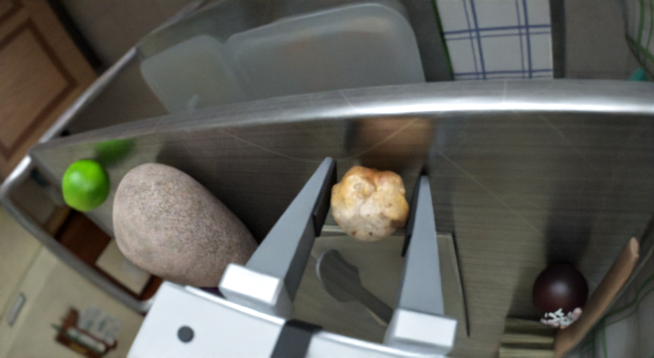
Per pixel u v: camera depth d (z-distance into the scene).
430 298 0.113
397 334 0.102
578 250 0.152
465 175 0.145
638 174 0.103
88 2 1.288
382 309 0.278
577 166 0.116
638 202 0.112
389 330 0.112
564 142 0.111
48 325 2.223
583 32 0.723
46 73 1.303
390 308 0.288
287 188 0.209
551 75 0.350
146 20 1.280
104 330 2.585
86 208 0.294
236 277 0.117
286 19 0.478
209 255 0.213
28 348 1.995
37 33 1.221
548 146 0.115
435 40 0.422
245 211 0.258
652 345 0.123
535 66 0.350
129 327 3.016
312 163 0.180
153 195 0.204
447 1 0.338
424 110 0.116
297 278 0.140
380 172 0.154
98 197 0.297
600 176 0.113
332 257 0.232
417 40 0.432
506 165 0.132
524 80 0.108
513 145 0.123
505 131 0.119
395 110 0.121
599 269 0.157
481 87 0.113
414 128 0.136
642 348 0.136
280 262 0.125
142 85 1.665
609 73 0.764
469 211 0.163
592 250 0.148
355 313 0.370
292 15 0.469
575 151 0.111
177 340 0.098
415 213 0.140
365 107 0.129
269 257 0.127
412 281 0.118
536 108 0.097
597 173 0.113
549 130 0.110
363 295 0.256
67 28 1.406
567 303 0.145
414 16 0.406
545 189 0.132
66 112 0.516
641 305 0.157
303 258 0.143
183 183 0.221
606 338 0.196
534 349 0.232
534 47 0.333
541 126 0.110
